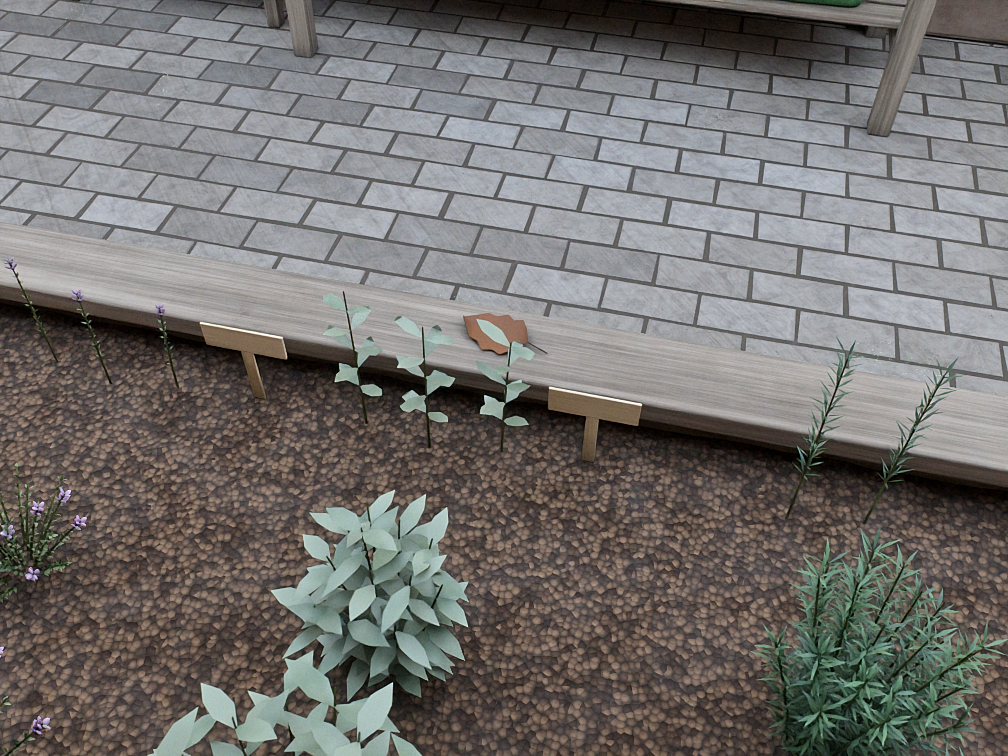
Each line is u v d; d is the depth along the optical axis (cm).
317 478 92.6
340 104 257.2
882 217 226.2
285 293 101.6
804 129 251.0
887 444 88.5
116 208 226.7
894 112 243.1
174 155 241.3
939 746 75.6
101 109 255.2
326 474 92.8
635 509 90.5
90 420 97.0
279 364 102.5
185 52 275.2
